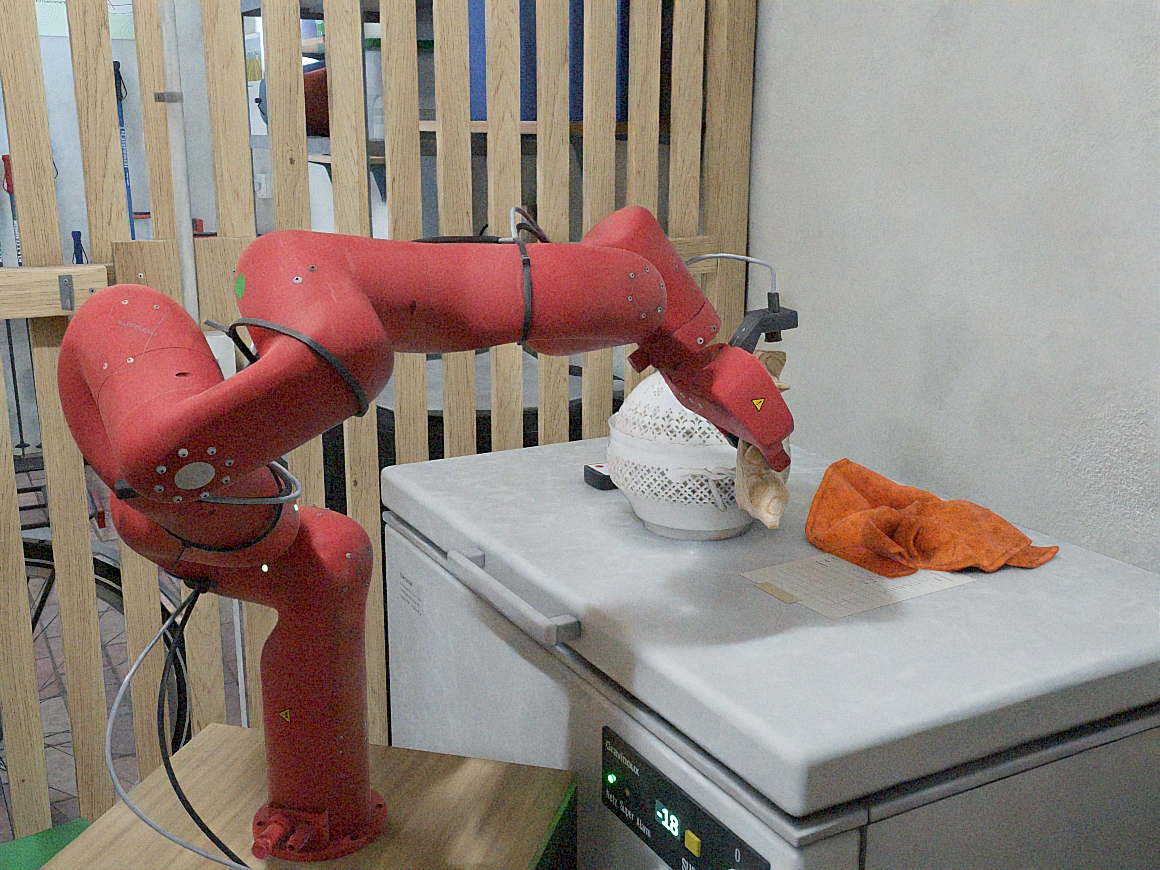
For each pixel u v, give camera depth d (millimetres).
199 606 1788
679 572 1348
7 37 1518
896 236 1791
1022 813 1116
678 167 2025
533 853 1135
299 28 1683
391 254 893
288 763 1117
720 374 1060
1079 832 1164
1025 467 1633
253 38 4574
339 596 1080
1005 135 1600
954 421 1739
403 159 1793
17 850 1605
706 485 1386
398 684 1804
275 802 1136
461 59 1804
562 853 1270
